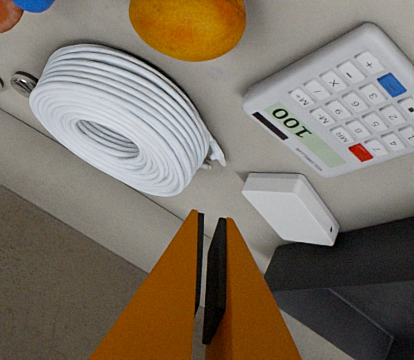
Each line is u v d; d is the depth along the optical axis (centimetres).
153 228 71.3
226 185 54.5
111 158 51.9
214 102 41.9
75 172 71.4
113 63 42.0
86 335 70.1
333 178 40.3
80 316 70.4
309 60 29.0
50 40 47.9
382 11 22.4
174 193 48.7
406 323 54.1
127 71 41.1
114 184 71.6
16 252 70.9
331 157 35.0
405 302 49.7
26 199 70.5
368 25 23.7
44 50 50.3
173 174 46.0
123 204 71.4
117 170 52.6
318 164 36.8
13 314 69.7
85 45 44.0
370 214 41.0
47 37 47.6
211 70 38.1
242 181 51.5
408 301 48.9
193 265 11.3
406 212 36.7
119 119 42.4
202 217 13.1
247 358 9.1
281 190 44.0
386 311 55.2
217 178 54.3
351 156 33.3
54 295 70.5
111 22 39.9
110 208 71.1
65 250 71.5
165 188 49.2
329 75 27.9
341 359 71.1
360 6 23.3
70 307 70.4
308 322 59.5
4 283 70.2
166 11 27.4
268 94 33.6
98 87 41.4
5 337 69.2
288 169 43.9
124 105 40.7
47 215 71.9
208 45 27.4
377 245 39.8
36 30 47.5
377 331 60.3
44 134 72.0
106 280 71.3
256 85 35.6
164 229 71.4
